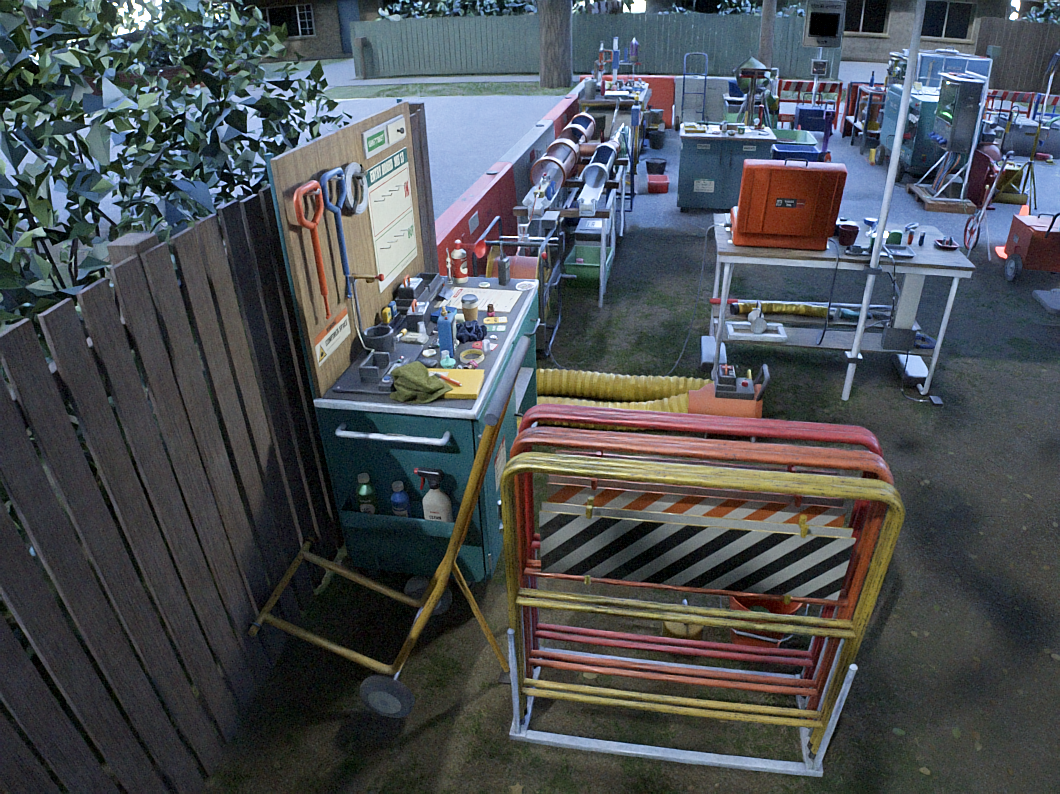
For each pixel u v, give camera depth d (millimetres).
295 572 2485
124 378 1579
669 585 1909
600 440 1705
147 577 1705
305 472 2514
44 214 2124
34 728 1339
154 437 1700
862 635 1728
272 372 2244
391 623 2565
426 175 3531
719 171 6664
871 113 9709
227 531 2071
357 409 2257
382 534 2553
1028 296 5088
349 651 2227
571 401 3620
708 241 6187
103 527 1540
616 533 1702
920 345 3765
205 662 1959
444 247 3996
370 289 2599
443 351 2440
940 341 3648
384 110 2577
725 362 4091
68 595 1438
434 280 2989
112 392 1553
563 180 5010
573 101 8653
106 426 1531
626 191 7589
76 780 1455
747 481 1555
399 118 2694
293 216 2003
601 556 1749
